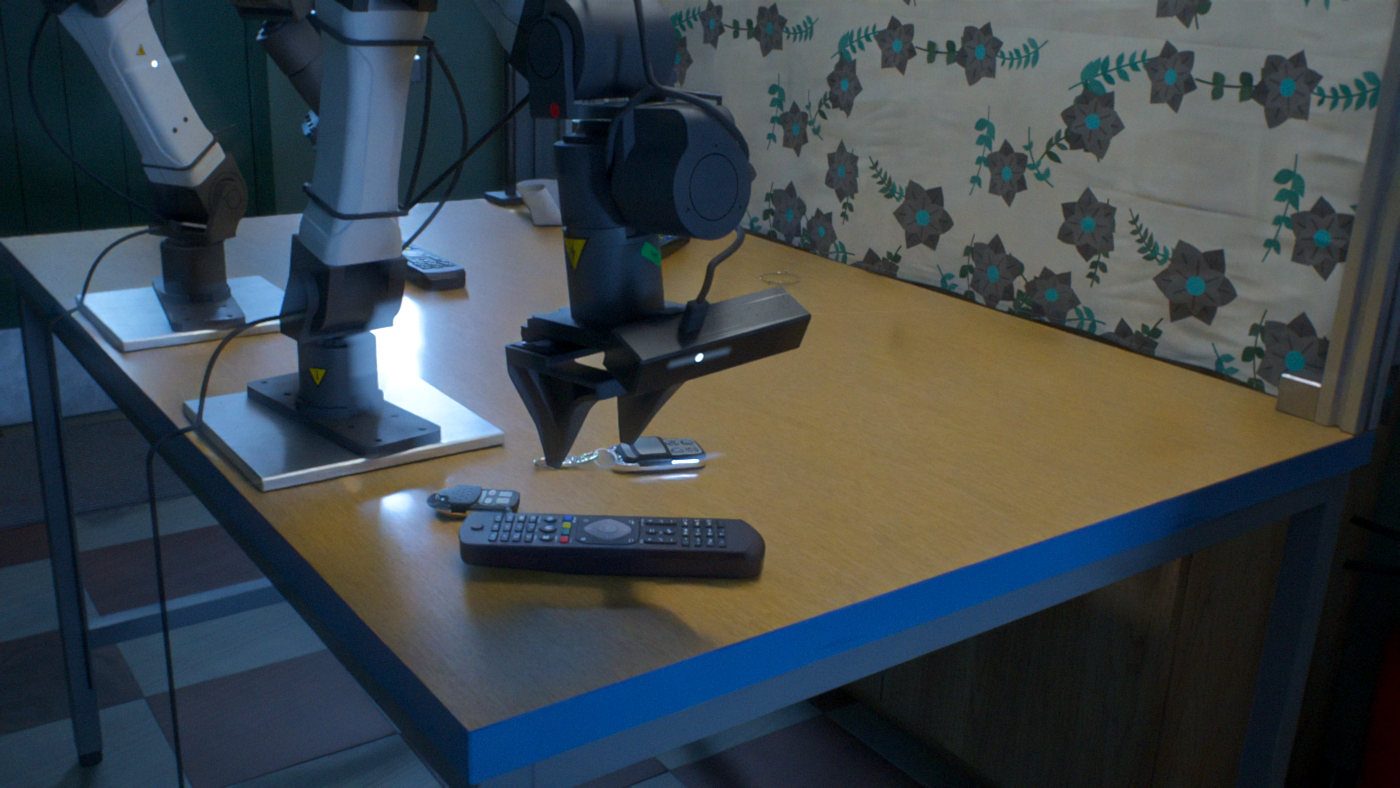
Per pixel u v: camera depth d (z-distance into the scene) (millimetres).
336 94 944
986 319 1510
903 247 1673
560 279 1608
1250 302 1305
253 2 1398
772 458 1069
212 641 2276
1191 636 1587
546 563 850
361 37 905
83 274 1538
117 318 1332
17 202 3049
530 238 1823
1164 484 1050
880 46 1643
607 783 1937
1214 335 1348
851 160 1716
